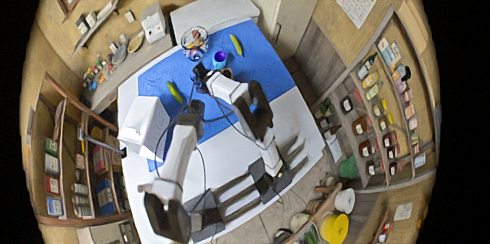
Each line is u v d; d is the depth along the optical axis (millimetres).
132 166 665
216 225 531
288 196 1388
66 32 397
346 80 1175
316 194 1369
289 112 781
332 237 637
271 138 408
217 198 633
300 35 1600
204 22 1072
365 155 862
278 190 609
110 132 1357
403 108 326
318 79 1667
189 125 374
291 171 644
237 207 619
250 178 666
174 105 792
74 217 351
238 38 968
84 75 877
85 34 591
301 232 842
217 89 444
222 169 681
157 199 224
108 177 944
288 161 661
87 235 333
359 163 926
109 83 958
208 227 553
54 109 370
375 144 723
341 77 947
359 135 1024
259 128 360
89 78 1014
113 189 912
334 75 1346
